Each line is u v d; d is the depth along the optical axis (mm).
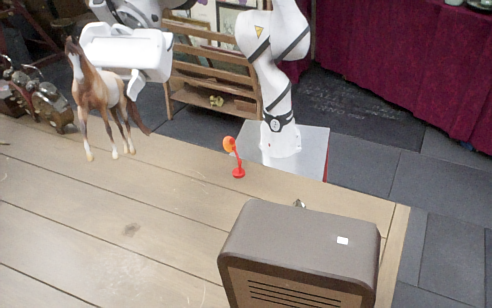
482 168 2405
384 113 2869
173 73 2454
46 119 972
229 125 2640
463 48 2203
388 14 2509
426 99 2567
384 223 829
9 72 967
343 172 2303
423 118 2662
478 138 2386
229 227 799
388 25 2545
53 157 947
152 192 868
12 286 669
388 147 2529
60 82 2993
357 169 2333
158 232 779
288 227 523
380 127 2714
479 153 2529
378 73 2830
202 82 2392
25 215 797
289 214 542
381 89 2882
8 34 3099
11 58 3069
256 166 959
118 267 710
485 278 1764
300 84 3167
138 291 673
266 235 510
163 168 938
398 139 2608
